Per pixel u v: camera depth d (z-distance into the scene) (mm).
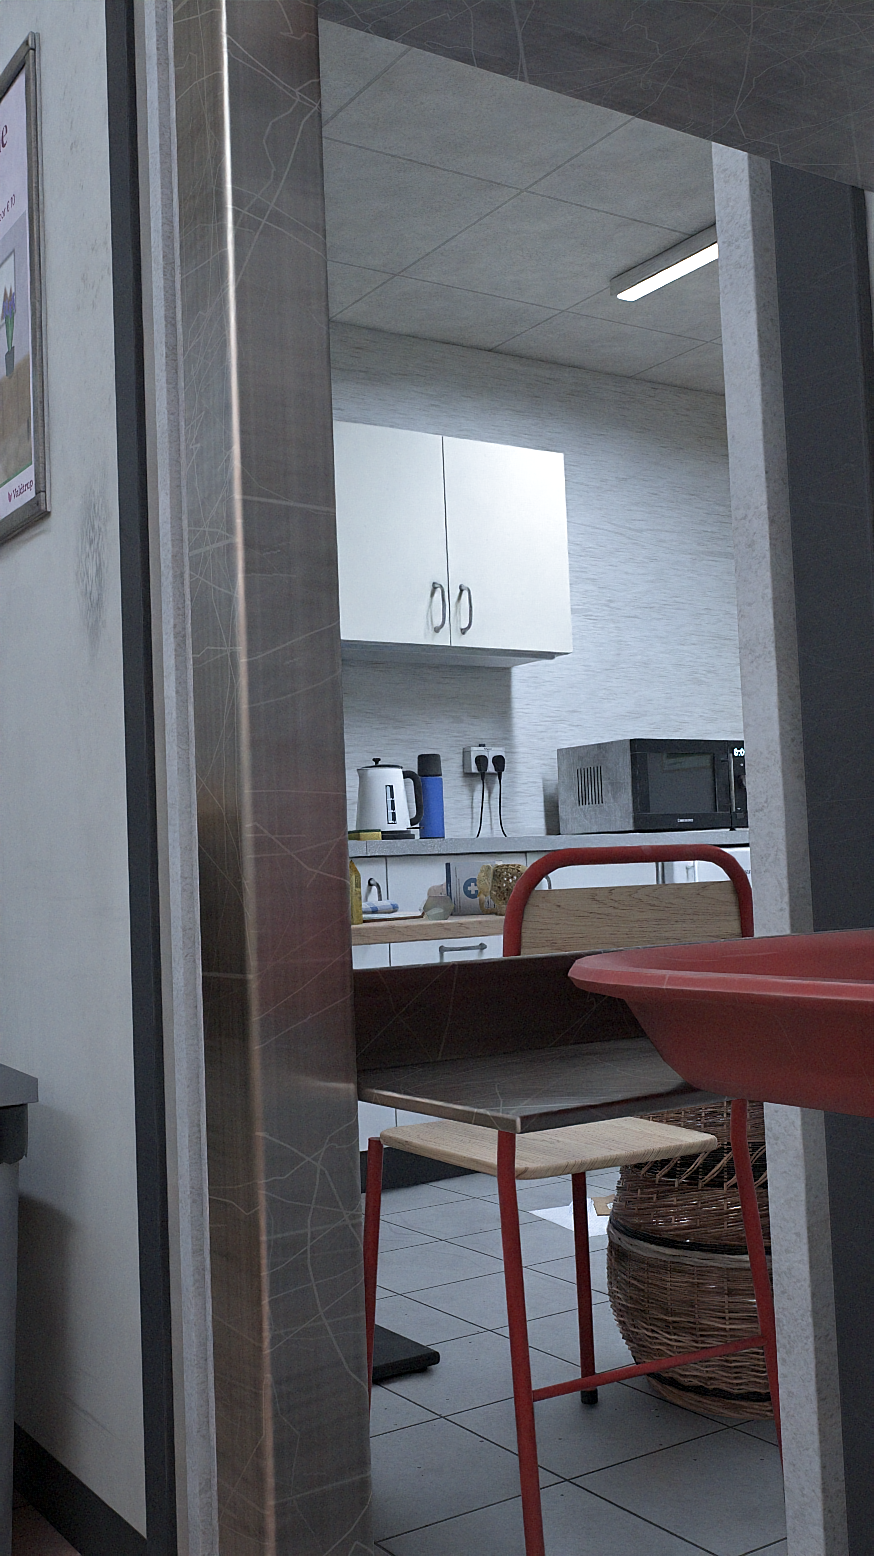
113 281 1737
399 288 4366
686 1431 2167
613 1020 334
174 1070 1646
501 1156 1796
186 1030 1596
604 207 3882
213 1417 1568
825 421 844
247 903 268
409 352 4758
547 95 3305
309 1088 271
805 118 366
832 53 336
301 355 282
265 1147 265
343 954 277
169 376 1644
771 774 894
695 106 358
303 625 278
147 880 1650
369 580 4218
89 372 1834
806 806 857
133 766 1684
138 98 1712
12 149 2063
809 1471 868
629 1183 2330
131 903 1688
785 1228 884
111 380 1774
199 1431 1570
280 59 284
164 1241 1625
